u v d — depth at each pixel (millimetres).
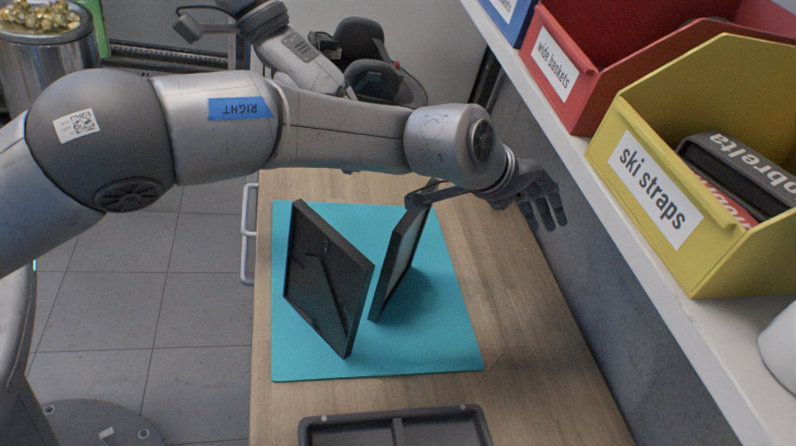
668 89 391
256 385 650
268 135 376
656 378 713
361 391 679
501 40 571
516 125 1130
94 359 1472
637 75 412
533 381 756
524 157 1091
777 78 410
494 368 756
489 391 726
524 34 550
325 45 999
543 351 801
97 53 1729
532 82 506
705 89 400
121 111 317
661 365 705
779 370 284
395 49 1210
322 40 981
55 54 1580
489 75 1176
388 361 717
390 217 938
